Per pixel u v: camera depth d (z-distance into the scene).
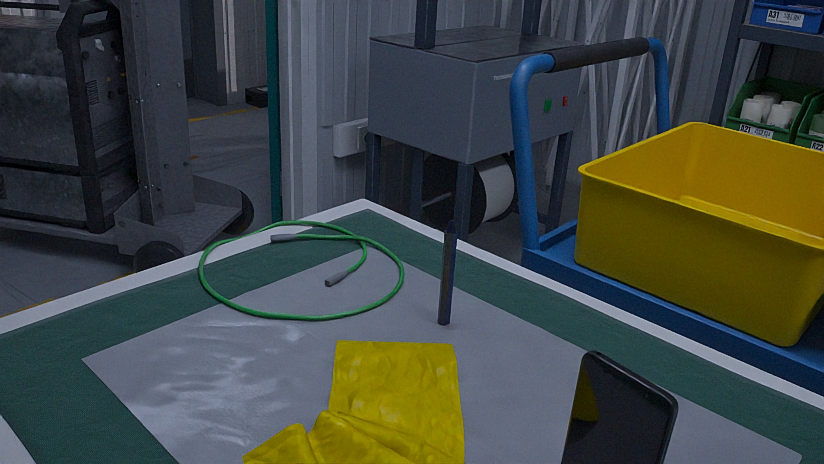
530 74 0.904
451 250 0.681
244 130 3.810
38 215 2.248
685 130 1.148
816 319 0.847
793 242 0.728
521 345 0.691
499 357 0.670
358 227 0.934
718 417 0.600
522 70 0.901
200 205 2.500
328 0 2.129
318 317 0.711
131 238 2.130
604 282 0.877
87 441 0.532
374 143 2.177
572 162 3.257
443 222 2.325
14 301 2.061
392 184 2.650
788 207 1.101
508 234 2.715
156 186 2.325
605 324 0.737
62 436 0.535
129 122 2.352
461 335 0.704
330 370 0.637
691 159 1.192
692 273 0.831
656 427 0.398
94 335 0.666
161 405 0.578
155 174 2.308
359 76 2.340
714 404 0.618
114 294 0.739
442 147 1.973
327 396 0.602
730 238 0.783
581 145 3.191
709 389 0.638
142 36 2.119
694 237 0.814
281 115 2.275
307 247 0.870
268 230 0.915
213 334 0.680
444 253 0.686
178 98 2.266
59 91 2.040
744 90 2.329
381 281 0.799
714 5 2.611
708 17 2.639
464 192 1.961
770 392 0.637
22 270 2.239
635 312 0.857
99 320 0.691
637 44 1.113
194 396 0.591
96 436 0.538
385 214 0.985
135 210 2.225
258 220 2.711
